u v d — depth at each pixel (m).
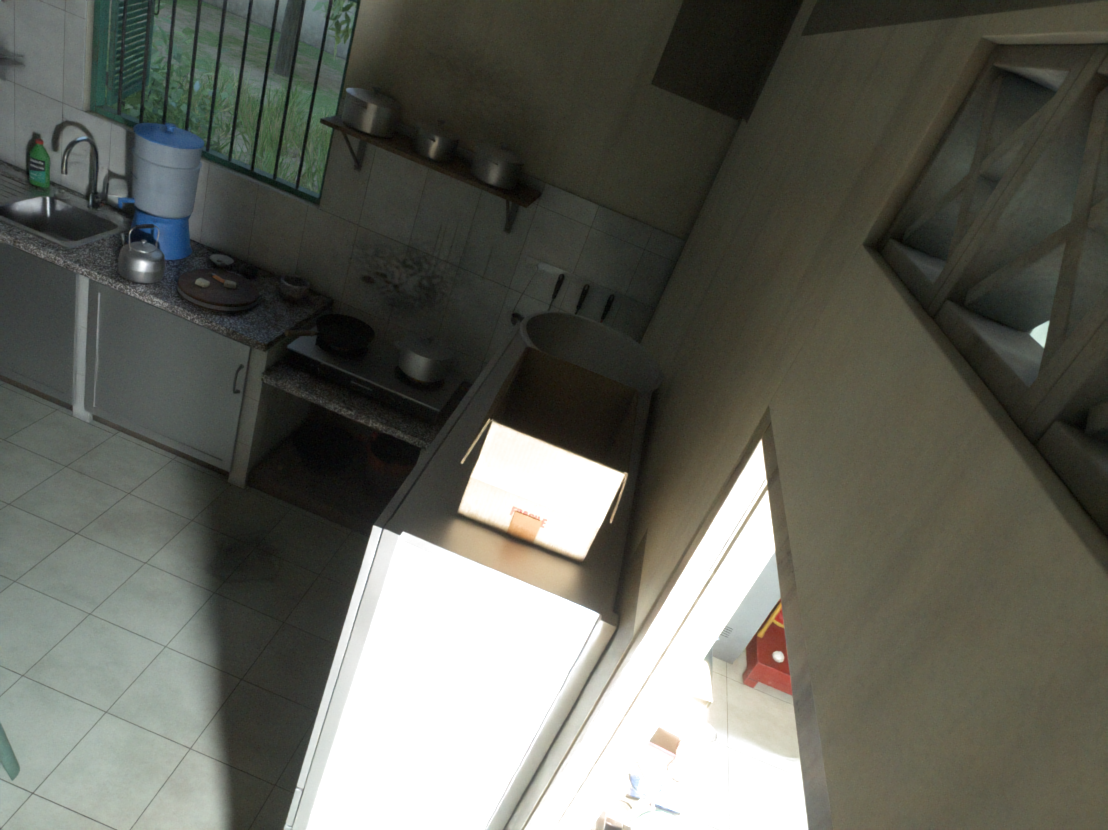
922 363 0.504
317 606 3.031
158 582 2.864
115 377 3.294
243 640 2.781
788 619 0.558
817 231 0.949
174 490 3.290
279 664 2.749
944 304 0.545
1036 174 0.500
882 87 0.922
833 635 0.470
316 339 3.247
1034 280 0.482
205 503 3.289
